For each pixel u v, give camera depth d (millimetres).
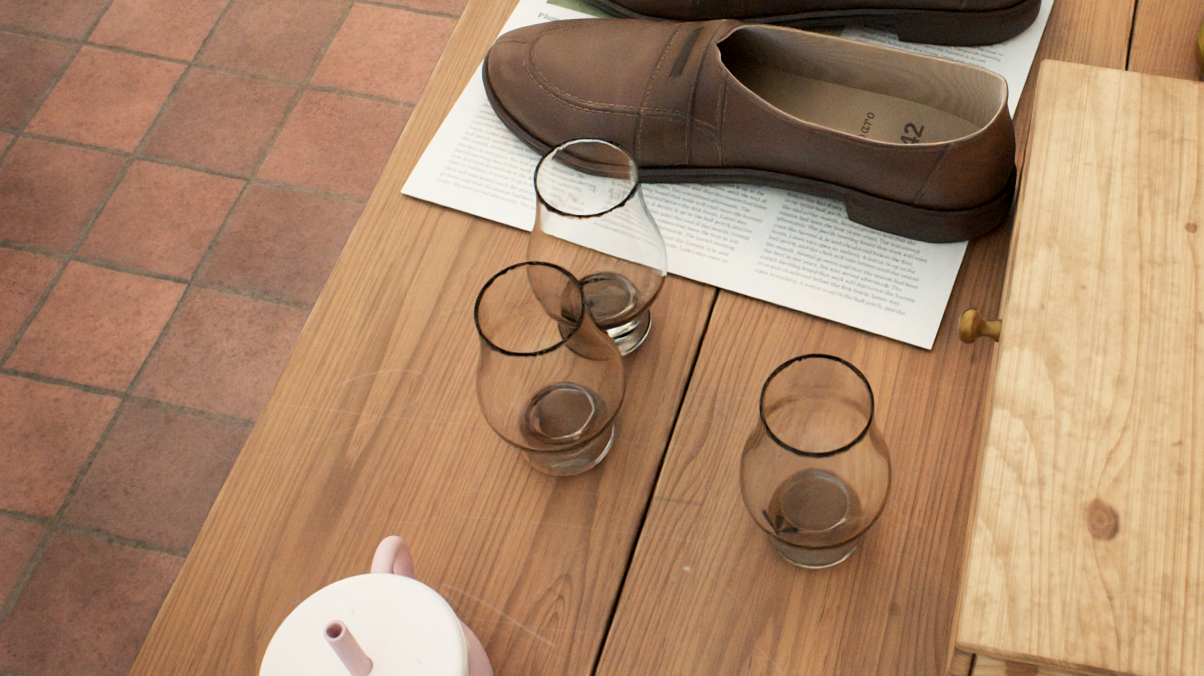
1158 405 612
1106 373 620
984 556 573
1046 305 639
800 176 782
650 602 674
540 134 802
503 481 708
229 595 673
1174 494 589
